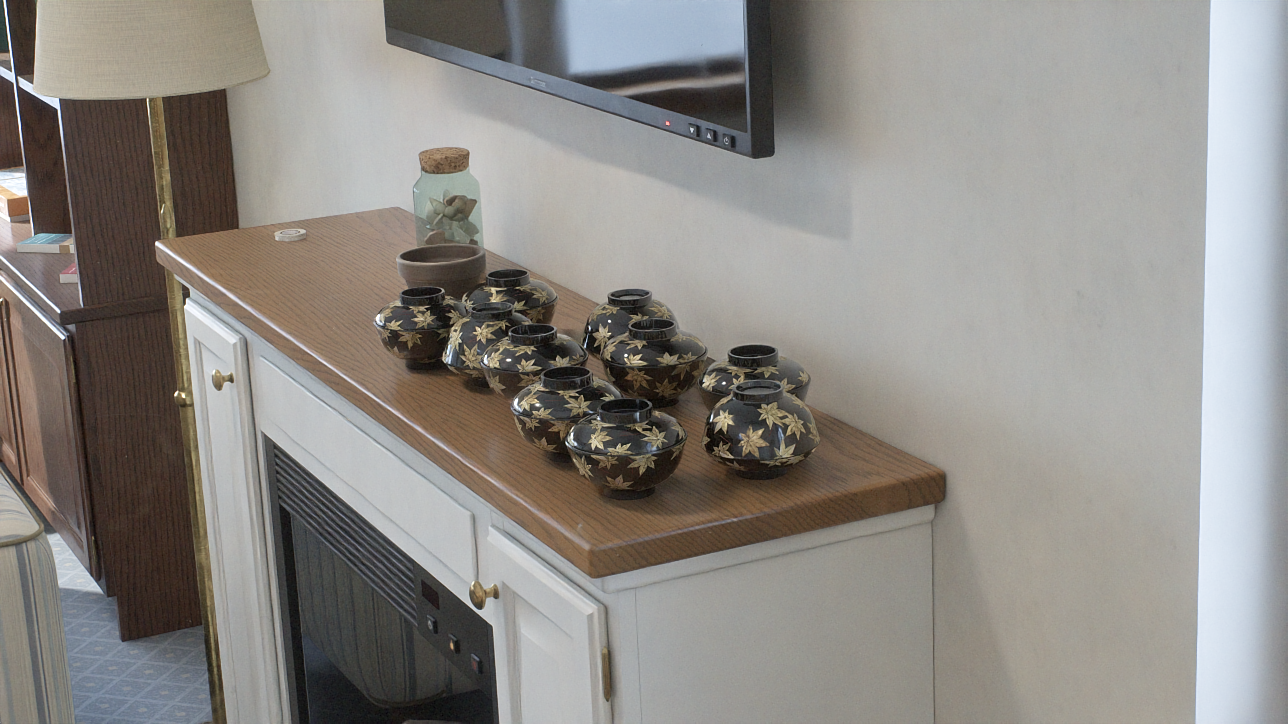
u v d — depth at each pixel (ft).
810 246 8.315
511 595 8.114
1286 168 6.399
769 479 7.703
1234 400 6.508
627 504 7.528
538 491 7.691
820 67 8.046
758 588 7.607
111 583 15.248
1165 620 6.774
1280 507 6.679
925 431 7.810
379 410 8.825
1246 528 6.639
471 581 8.536
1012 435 7.340
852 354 8.169
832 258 8.186
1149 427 6.693
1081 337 6.921
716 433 7.633
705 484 7.683
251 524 11.119
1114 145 6.626
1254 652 6.764
